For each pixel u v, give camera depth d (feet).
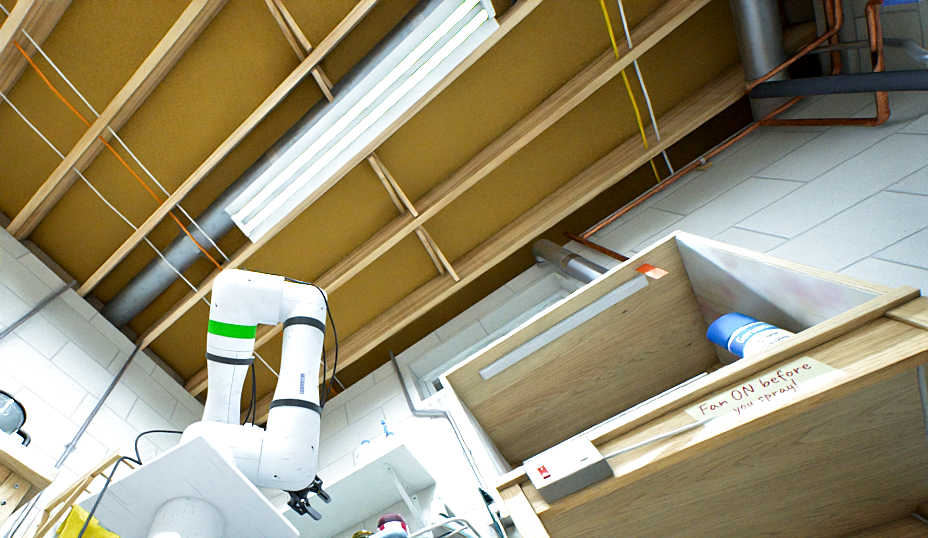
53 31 6.277
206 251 7.511
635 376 3.668
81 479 4.614
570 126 6.821
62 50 6.384
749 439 2.378
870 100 5.076
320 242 7.787
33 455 2.786
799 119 5.365
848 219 4.288
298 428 3.161
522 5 5.503
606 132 6.865
